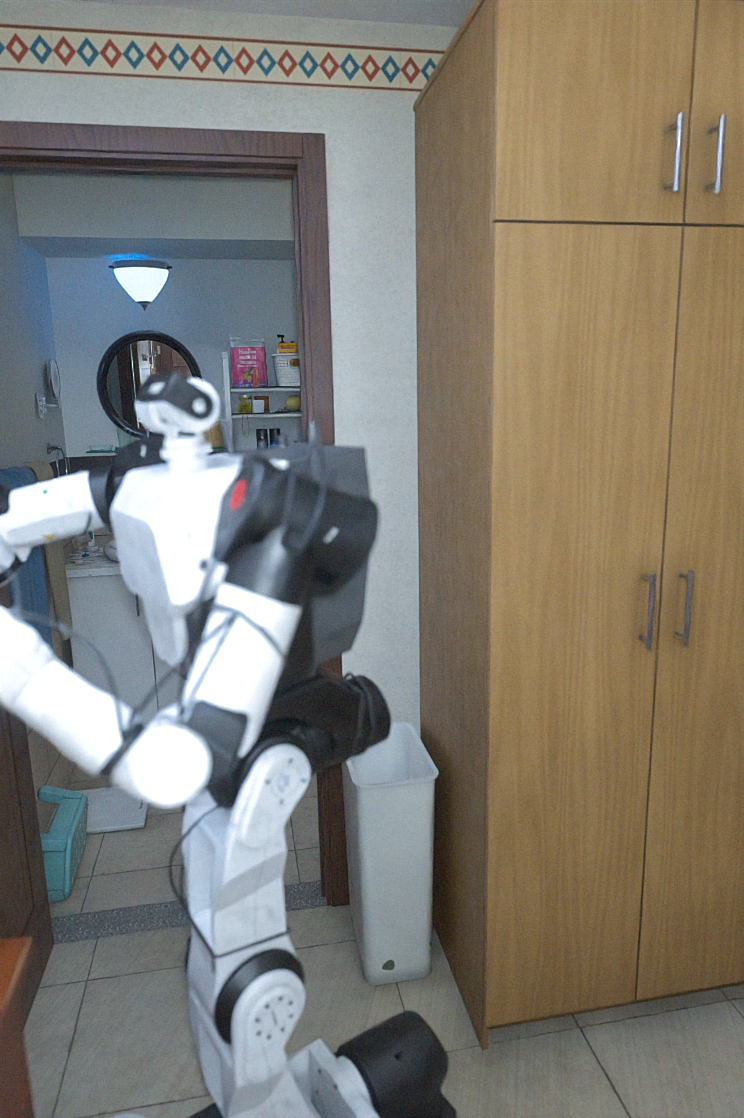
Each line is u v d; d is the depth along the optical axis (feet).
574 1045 5.584
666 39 4.251
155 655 10.175
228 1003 3.358
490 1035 5.689
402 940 6.134
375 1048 4.247
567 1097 5.170
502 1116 5.044
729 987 6.095
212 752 2.377
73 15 5.349
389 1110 4.070
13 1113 2.773
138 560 3.026
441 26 5.808
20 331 8.906
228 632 2.365
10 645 2.303
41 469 8.164
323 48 5.685
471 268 4.729
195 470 3.017
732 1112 5.034
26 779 6.214
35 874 6.309
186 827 3.576
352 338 6.167
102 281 10.576
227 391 10.499
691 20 4.255
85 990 6.229
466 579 5.233
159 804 2.331
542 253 4.369
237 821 3.191
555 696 4.988
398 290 6.156
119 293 10.648
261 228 9.575
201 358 11.031
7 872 5.645
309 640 3.152
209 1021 3.666
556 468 4.659
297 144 5.753
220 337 11.020
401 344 6.251
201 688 2.423
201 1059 3.782
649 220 4.446
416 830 5.925
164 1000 6.102
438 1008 5.954
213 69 5.578
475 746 5.260
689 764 5.300
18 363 8.739
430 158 5.487
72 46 5.384
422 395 6.127
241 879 3.274
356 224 5.991
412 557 6.651
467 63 4.574
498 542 4.688
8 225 8.672
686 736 5.246
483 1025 5.513
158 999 6.114
